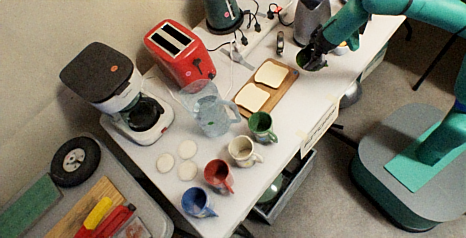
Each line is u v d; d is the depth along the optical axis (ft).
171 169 3.197
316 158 5.302
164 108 3.474
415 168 3.880
